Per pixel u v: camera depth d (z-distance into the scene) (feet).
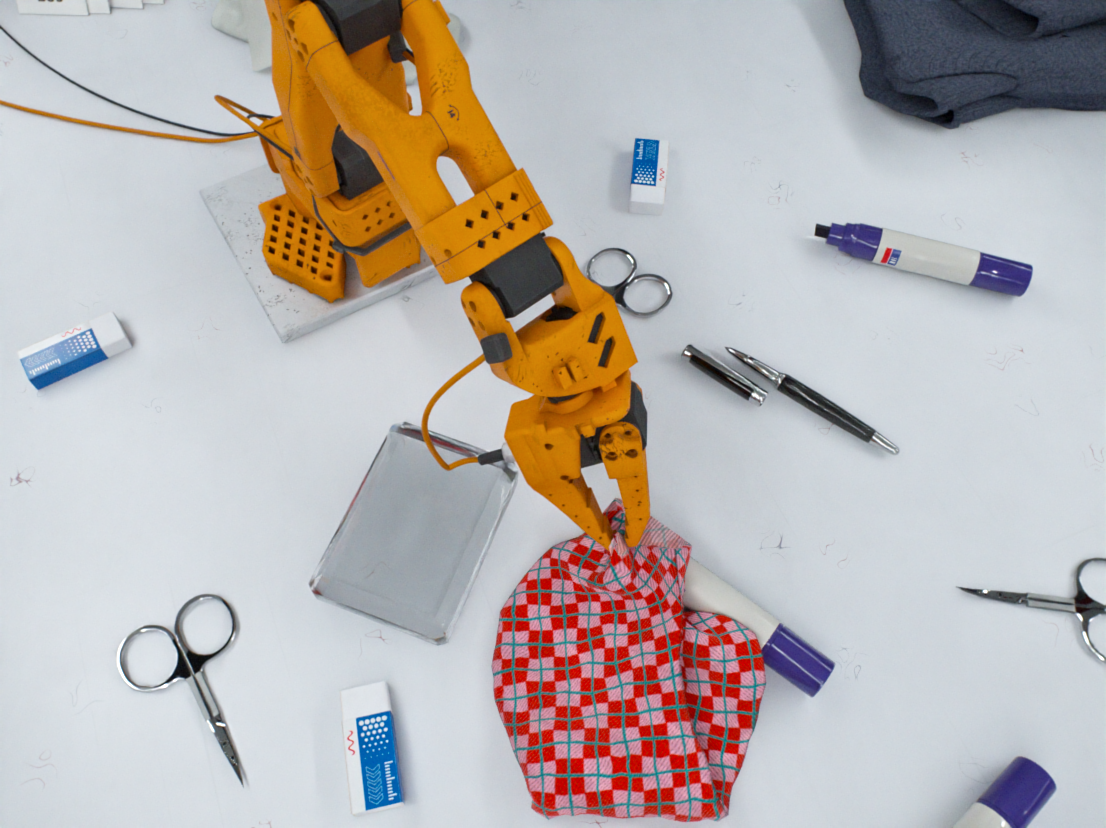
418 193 1.330
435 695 1.645
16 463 1.843
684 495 1.844
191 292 2.053
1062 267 2.145
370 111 1.300
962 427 1.934
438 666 1.669
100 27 2.457
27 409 1.902
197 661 1.652
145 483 1.829
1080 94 2.299
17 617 1.695
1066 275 2.134
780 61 2.458
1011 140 2.337
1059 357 2.024
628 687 1.584
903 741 1.626
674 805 1.493
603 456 1.481
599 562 1.692
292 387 1.942
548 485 1.566
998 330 2.055
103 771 1.572
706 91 2.397
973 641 1.715
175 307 2.032
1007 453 1.907
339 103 1.298
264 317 2.025
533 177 2.240
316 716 1.623
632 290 2.084
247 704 1.630
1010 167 2.292
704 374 1.982
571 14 2.528
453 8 2.529
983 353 2.024
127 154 2.244
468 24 2.499
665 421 1.924
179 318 2.019
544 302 2.063
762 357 2.006
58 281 2.058
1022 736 1.635
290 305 1.994
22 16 2.469
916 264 2.074
